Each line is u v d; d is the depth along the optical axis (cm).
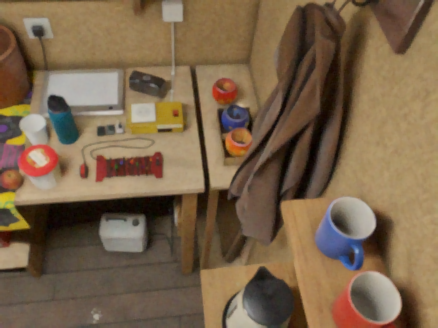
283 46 77.8
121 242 209.1
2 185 137.5
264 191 105.8
